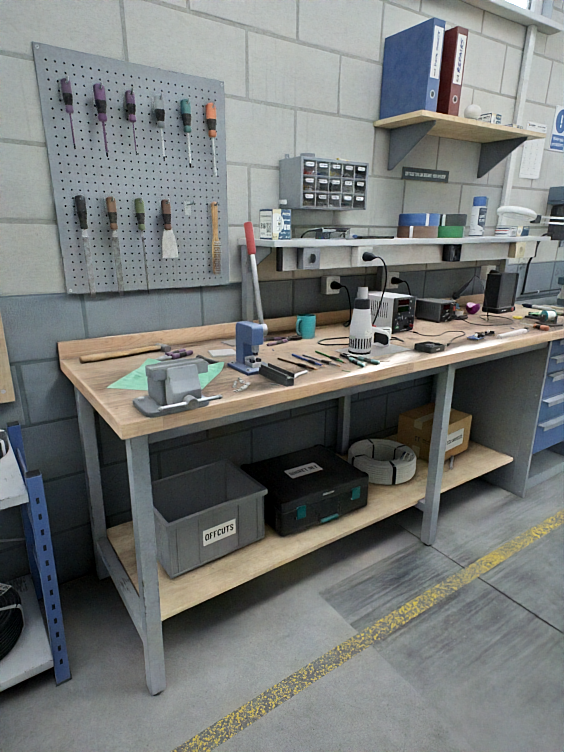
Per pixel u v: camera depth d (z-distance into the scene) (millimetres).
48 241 1573
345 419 2469
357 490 1989
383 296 2125
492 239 2450
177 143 1710
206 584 1614
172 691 1470
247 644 1630
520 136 2443
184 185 1761
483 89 2543
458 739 1349
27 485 1288
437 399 1946
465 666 1564
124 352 1697
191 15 1651
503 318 2508
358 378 1547
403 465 2236
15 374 1616
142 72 1594
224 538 1728
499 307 2653
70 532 1864
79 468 1820
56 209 1550
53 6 1435
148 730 1361
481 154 2646
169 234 1734
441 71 2063
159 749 1314
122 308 1759
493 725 1388
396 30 2138
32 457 1713
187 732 1356
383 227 2390
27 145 1480
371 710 1420
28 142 1480
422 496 2153
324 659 1578
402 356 1753
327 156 2098
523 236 2760
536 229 3151
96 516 1824
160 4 1592
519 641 1662
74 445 1787
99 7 1499
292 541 1835
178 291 1865
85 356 1619
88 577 1932
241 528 1765
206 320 1963
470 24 2375
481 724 1389
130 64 1569
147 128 1643
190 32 1662
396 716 1405
